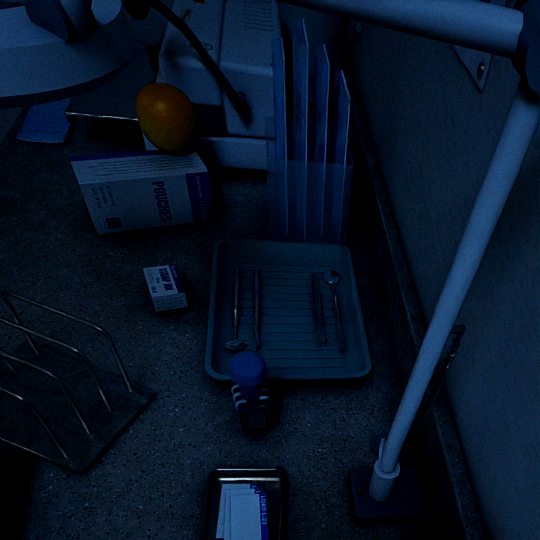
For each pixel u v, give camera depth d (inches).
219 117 30.35
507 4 13.45
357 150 33.13
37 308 23.54
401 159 25.05
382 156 29.28
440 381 14.68
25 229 26.72
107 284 25.25
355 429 22.34
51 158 31.05
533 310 12.79
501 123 14.10
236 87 29.20
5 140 31.40
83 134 33.31
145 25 40.17
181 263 27.14
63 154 31.52
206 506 18.37
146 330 23.83
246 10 34.03
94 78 11.61
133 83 33.62
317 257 29.11
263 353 24.02
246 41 30.65
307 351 24.57
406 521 20.01
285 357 24.04
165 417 21.08
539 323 12.53
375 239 28.52
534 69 7.86
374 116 31.01
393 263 24.48
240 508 18.73
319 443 21.57
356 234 31.53
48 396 20.48
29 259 25.41
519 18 7.82
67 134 32.99
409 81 23.04
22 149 31.12
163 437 20.49
